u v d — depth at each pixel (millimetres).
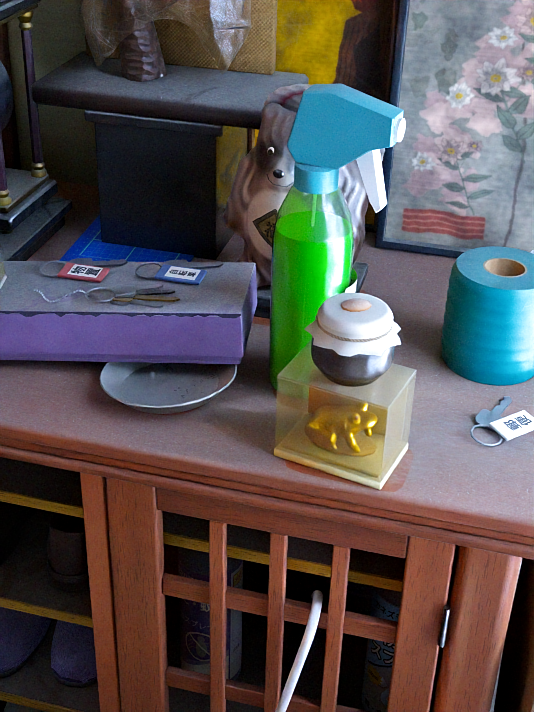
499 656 886
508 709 1028
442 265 1119
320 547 953
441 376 931
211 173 1064
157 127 1047
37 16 1208
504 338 892
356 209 938
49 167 1305
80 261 962
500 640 874
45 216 1127
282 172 917
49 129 1278
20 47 1234
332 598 902
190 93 1044
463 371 925
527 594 1006
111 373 900
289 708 995
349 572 928
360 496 794
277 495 820
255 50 1092
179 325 876
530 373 924
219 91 1052
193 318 871
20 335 896
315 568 936
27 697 1192
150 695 1028
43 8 1202
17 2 1008
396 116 762
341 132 780
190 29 1099
